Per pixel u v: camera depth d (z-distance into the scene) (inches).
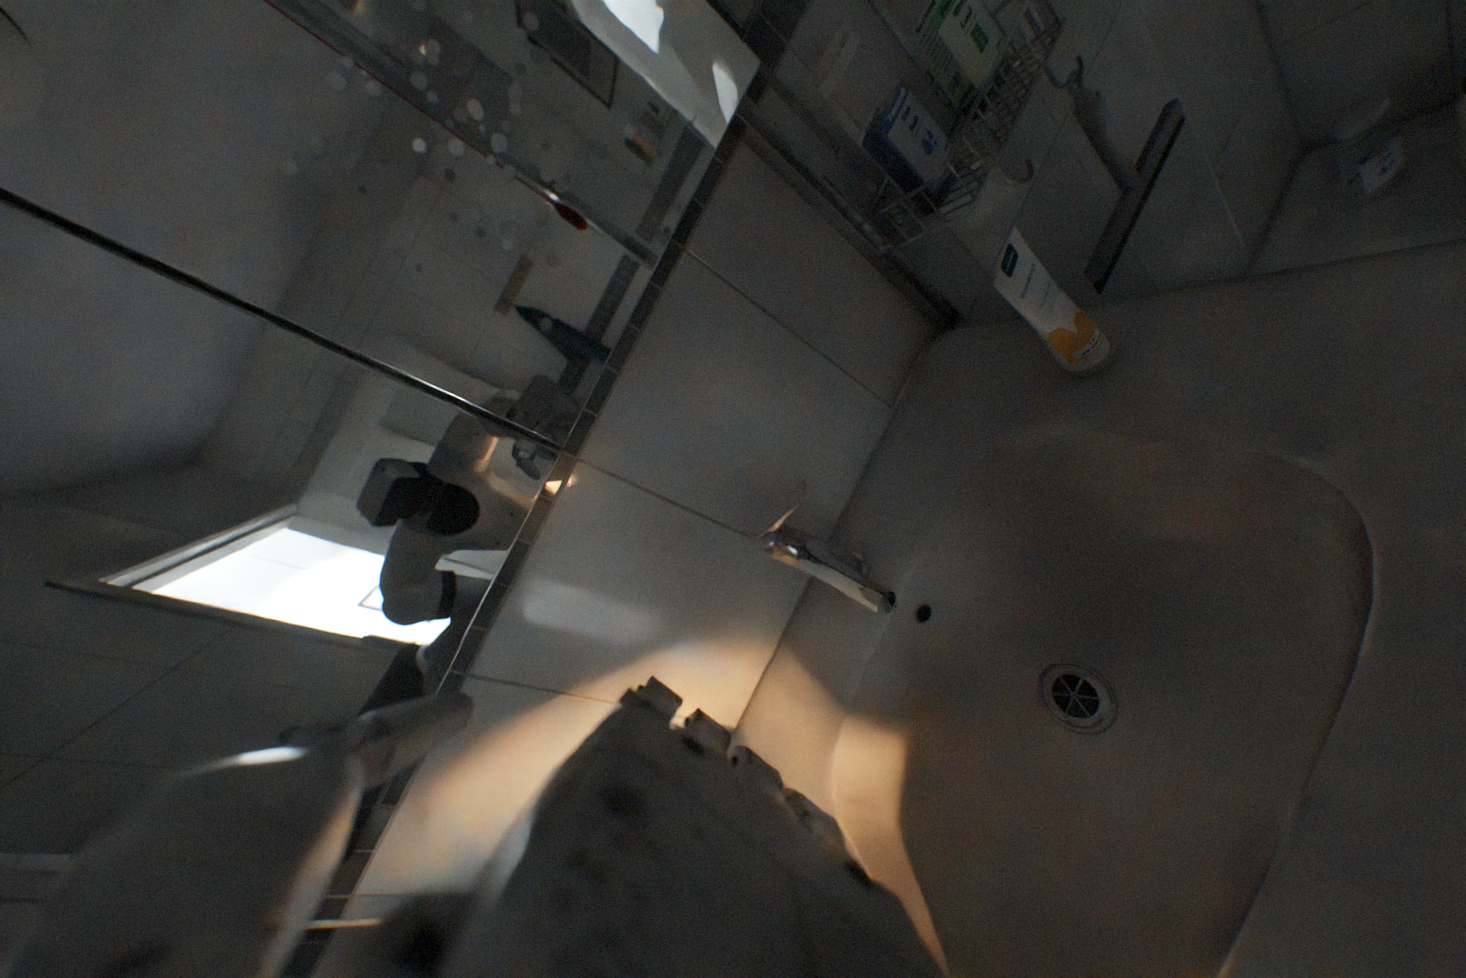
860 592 14.34
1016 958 12.51
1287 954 7.48
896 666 17.84
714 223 17.18
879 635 17.37
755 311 18.54
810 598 21.58
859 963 2.04
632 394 17.08
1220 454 11.47
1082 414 14.34
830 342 20.32
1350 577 10.51
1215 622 13.32
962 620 18.62
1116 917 12.39
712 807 2.53
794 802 5.04
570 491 16.77
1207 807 11.91
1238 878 10.78
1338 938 7.18
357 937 16.49
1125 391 13.54
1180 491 13.70
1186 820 12.13
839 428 21.41
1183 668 13.51
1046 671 16.42
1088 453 14.92
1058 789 14.73
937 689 18.59
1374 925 6.98
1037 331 13.47
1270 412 10.59
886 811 16.53
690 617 19.90
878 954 2.22
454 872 17.58
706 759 3.32
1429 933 6.62
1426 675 7.52
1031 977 12.04
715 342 18.07
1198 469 12.45
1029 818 14.97
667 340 17.25
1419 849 6.95
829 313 20.02
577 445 16.58
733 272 17.85
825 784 16.42
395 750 3.38
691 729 5.12
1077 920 12.93
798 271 19.02
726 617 20.69
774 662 21.76
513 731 17.52
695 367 17.91
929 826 16.47
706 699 21.06
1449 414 8.46
